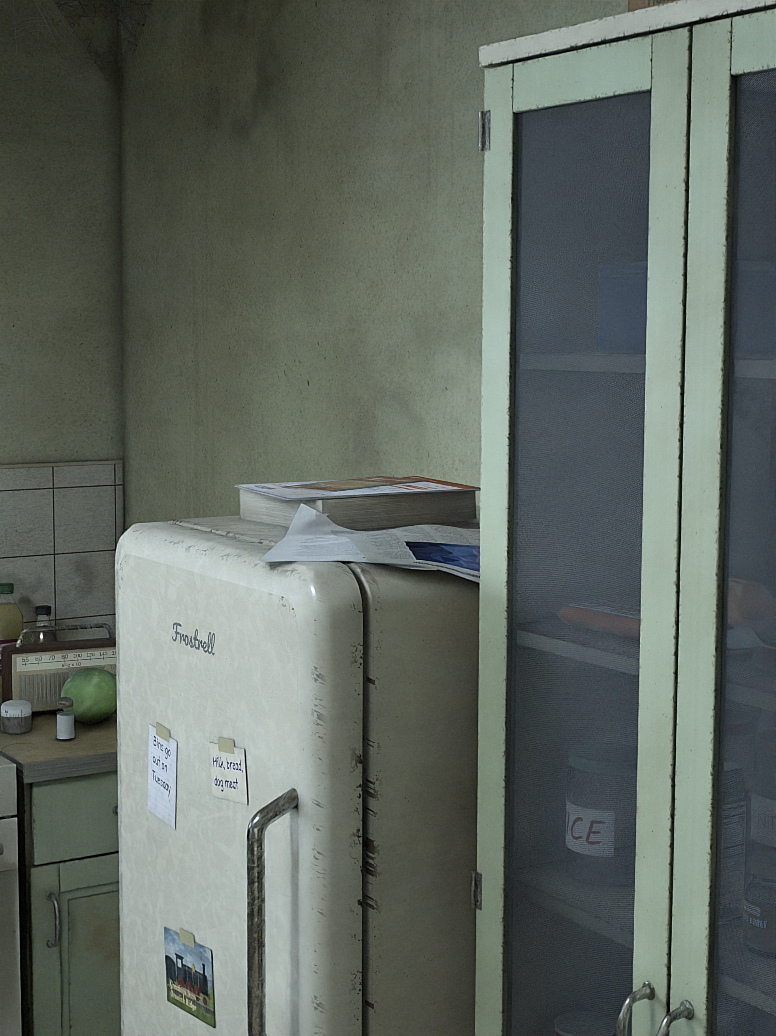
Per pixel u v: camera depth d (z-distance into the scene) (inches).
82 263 153.63
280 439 132.31
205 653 87.91
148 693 94.19
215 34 137.74
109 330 155.63
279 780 81.89
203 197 141.11
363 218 120.40
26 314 151.28
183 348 145.82
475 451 110.49
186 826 90.99
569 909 76.32
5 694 144.82
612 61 69.51
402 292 116.70
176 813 91.96
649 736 69.84
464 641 82.80
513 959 79.27
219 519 97.73
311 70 125.31
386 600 80.23
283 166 129.58
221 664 86.44
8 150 149.01
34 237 151.01
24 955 132.80
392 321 117.96
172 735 91.85
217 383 140.82
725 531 65.96
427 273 114.02
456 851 83.74
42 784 130.79
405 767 81.63
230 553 86.05
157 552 92.42
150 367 151.64
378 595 80.01
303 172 127.10
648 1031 70.91
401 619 80.71
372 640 80.01
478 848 80.62
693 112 65.68
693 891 68.11
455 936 84.20
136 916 97.27
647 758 70.02
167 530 93.21
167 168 146.53
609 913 73.15
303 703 79.65
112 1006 135.86
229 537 90.11
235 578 84.72
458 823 83.64
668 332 67.55
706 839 67.30
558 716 81.92
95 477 155.99
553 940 76.60
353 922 80.86
